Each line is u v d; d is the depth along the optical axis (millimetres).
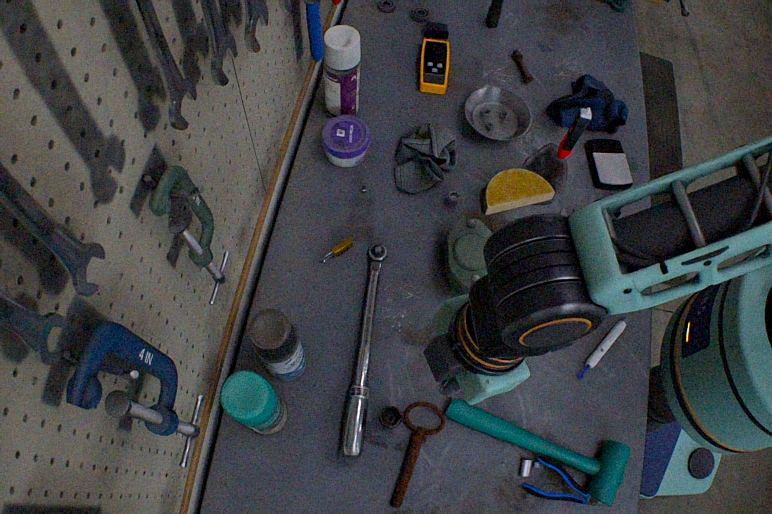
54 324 289
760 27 2730
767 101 2462
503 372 456
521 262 364
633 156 1115
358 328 935
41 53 254
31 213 251
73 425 368
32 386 308
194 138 515
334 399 888
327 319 937
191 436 535
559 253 360
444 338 471
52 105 280
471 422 866
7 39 218
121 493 470
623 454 838
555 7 1272
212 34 429
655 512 1677
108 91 340
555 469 837
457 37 1201
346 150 995
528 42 1214
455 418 870
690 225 322
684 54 2505
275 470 838
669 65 2450
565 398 913
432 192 1043
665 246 332
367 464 852
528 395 912
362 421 847
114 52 333
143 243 451
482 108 1097
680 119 2326
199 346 655
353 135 1009
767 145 308
